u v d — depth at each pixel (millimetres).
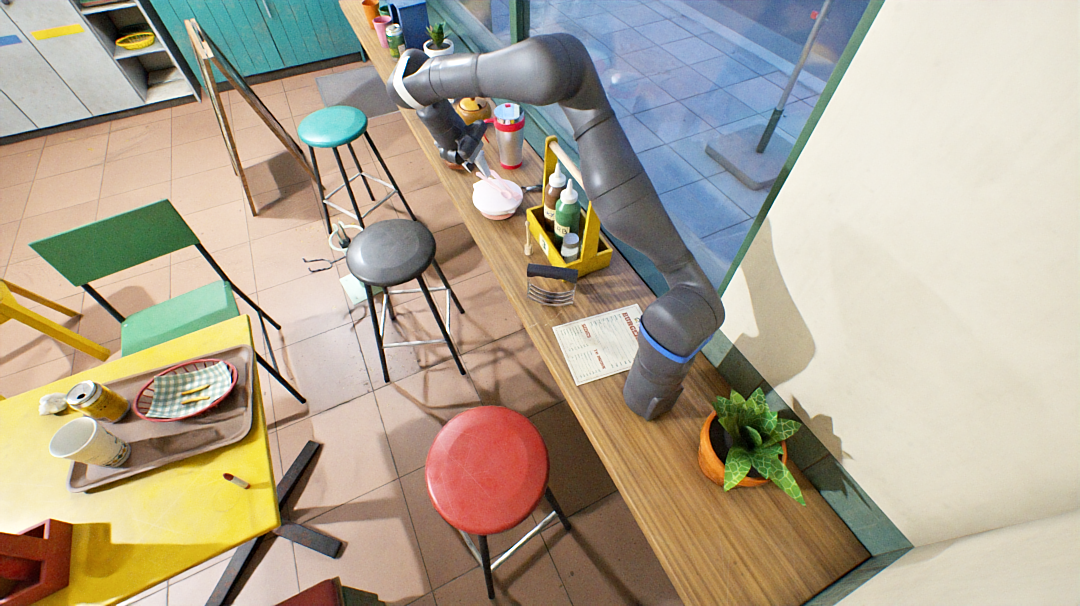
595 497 1678
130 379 1172
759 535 762
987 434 516
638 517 788
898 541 685
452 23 2011
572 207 1053
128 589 902
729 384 936
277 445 1819
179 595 1513
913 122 472
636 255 1156
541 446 1139
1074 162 378
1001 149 417
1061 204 394
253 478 1029
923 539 644
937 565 540
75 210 2715
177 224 1564
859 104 514
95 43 2934
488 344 2092
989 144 423
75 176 2919
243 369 1197
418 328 2153
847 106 526
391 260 1524
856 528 755
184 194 2789
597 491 1691
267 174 2897
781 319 740
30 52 2833
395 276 1490
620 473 827
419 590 1510
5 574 843
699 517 780
